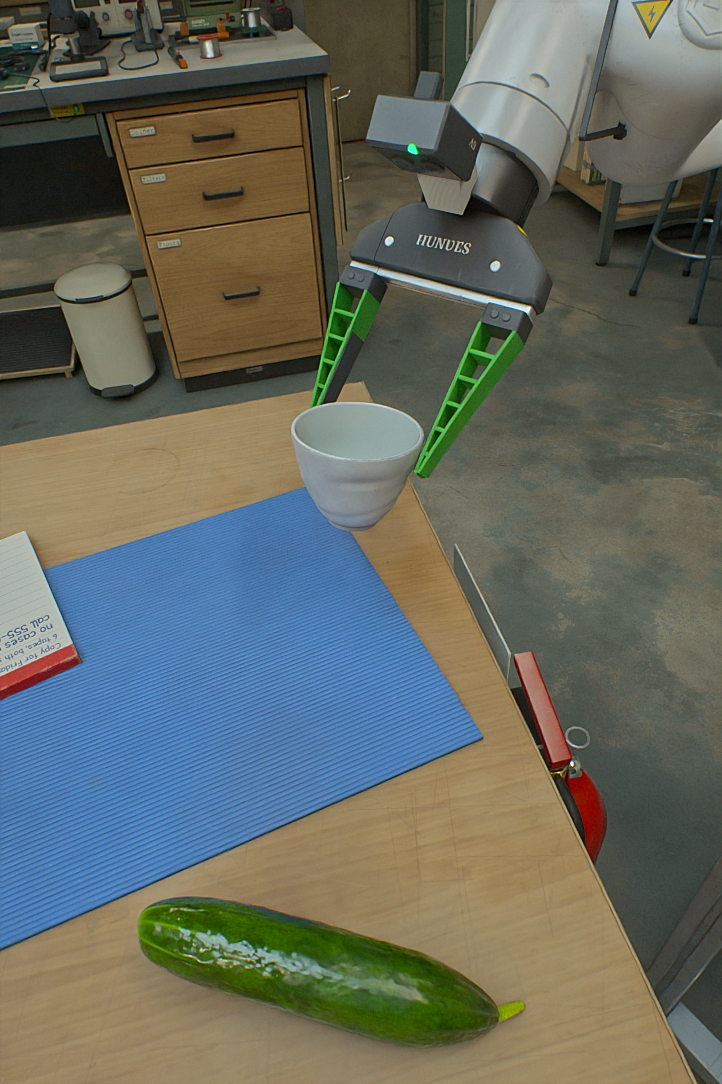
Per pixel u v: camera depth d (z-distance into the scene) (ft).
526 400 6.956
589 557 5.391
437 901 1.190
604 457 6.247
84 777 1.383
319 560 1.773
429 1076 1.021
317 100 5.807
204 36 5.676
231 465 2.090
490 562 5.415
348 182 11.919
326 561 1.769
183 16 10.087
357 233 10.287
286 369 7.502
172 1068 1.046
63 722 1.476
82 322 6.889
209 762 1.390
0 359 7.747
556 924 1.154
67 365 7.677
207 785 1.356
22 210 7.830
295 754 1.392
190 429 2.237
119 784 1.368
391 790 1.336
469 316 8.268
